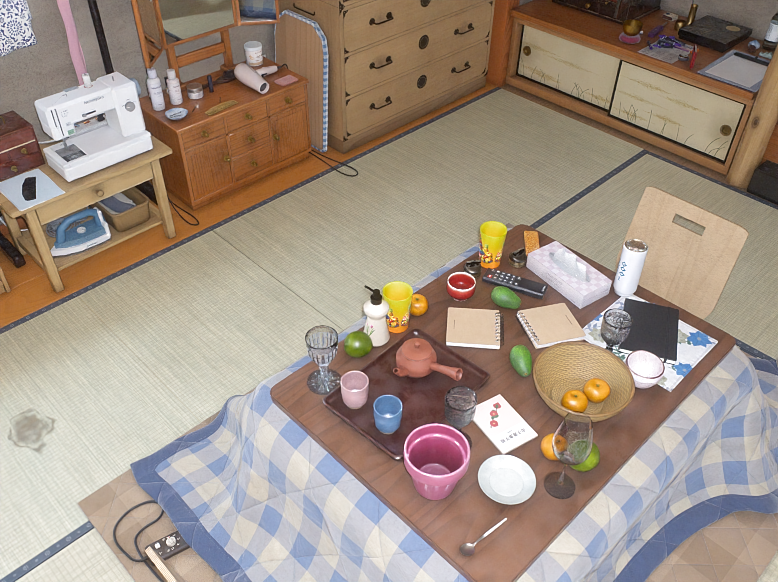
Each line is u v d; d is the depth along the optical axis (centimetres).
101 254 291.5
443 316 205.1
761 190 324.6
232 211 314.5
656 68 341.0
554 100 391.5
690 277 248.8
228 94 309.7
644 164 347.0
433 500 160.9
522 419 177.3
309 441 176.9
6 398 235.7
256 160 323.9
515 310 207.3
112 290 275.5
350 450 170.7
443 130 369.3
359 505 165.1
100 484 212.1
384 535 160.5
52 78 283.8
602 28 362.8
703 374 189.8
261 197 322.7
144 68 309.3
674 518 202.2
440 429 161.5
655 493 172.2
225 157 310.3
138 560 192.5
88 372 244.5
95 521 202.2
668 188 331.8
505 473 165.7
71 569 192.5
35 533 200.2
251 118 307.1
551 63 388.3
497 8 382.5
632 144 360.9
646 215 253.4
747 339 259.6
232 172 317.5
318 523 175.8
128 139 266.1
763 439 208.3
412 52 349.6
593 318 205.2
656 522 199.9
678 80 338.0
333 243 298.6
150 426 227.9
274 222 309.0
